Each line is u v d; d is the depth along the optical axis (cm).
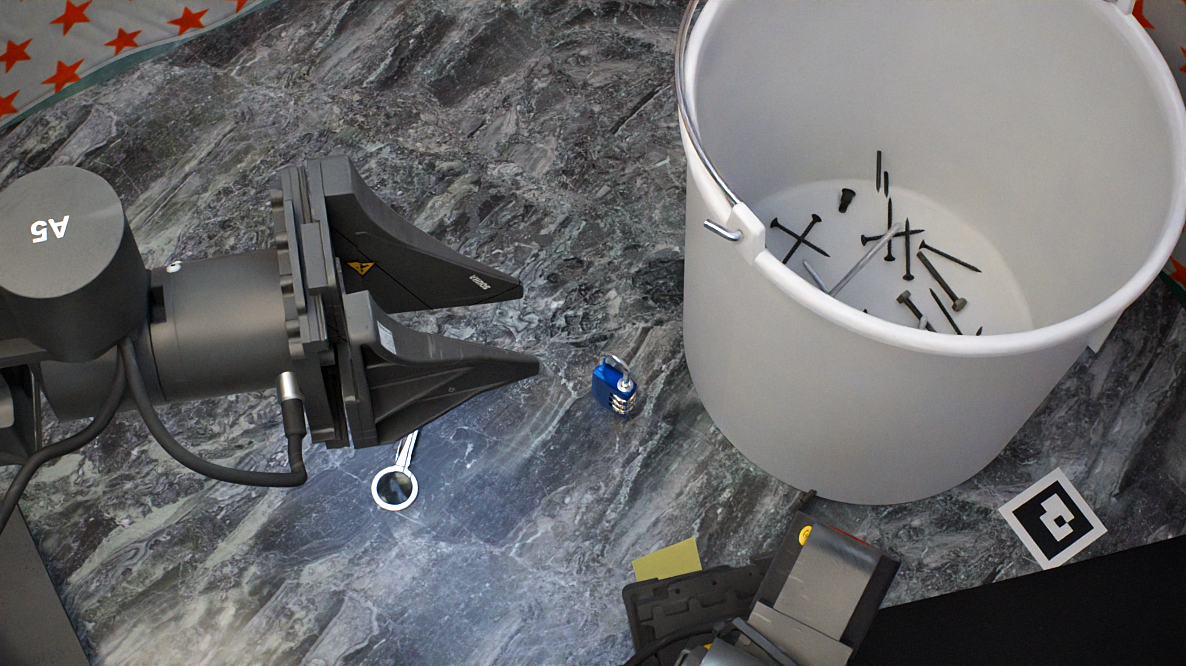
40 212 60.6
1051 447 117.3
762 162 120.6
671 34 132.9
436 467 115.0
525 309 121.0
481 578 111.4
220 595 110.0
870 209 125.4
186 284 66.7
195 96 128.7
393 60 130.8
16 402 65.7
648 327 120.6
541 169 126.5
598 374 114.7
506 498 114.2
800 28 109.6
